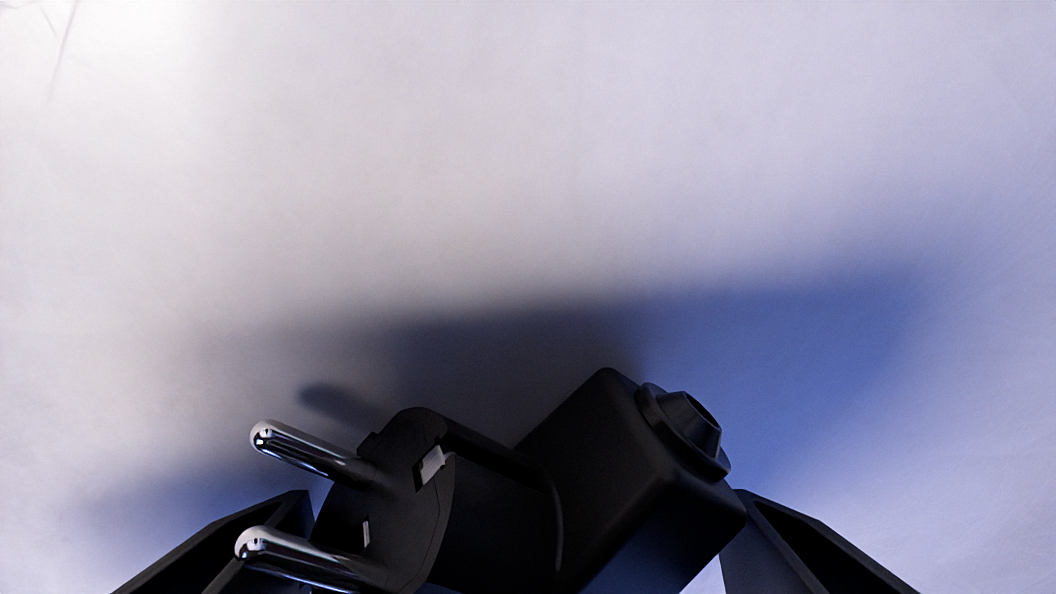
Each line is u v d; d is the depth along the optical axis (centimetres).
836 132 11.0
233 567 8.7
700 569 10.4
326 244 9.6
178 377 10.1
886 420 15.8
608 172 10.2
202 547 9.8
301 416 11.1
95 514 11.0
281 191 9.0
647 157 10.3
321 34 8.1
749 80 10.0
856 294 13.2
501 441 12.7
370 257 9.9
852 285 13.0
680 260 11.5
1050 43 11.2
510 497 9.8
